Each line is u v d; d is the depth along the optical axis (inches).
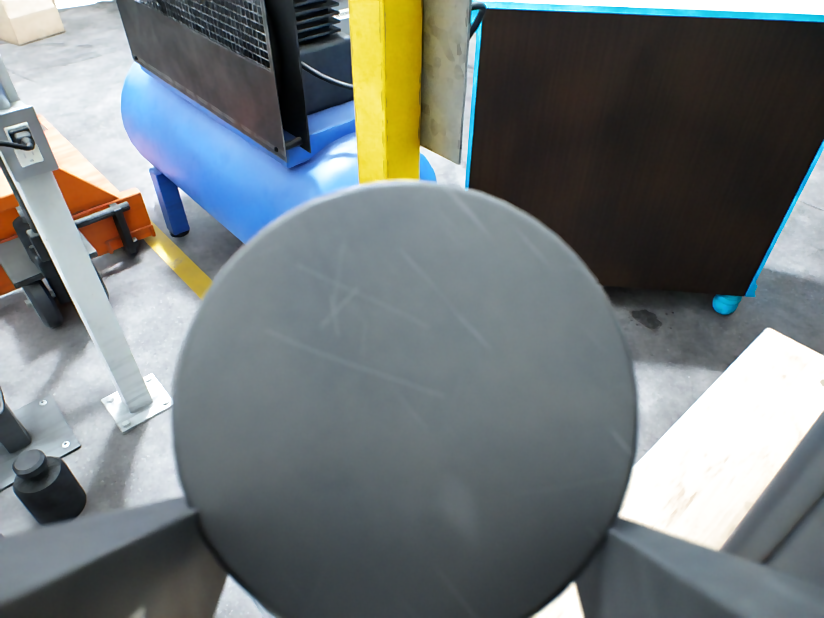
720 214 62.27
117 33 145.72
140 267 77.75
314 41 52.87
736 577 2.89
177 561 3.59
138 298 73.22
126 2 61.08
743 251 64.93
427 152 101.55
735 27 50.45
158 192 78.43
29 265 64.51
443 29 34.24
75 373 64.12
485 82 55.92
